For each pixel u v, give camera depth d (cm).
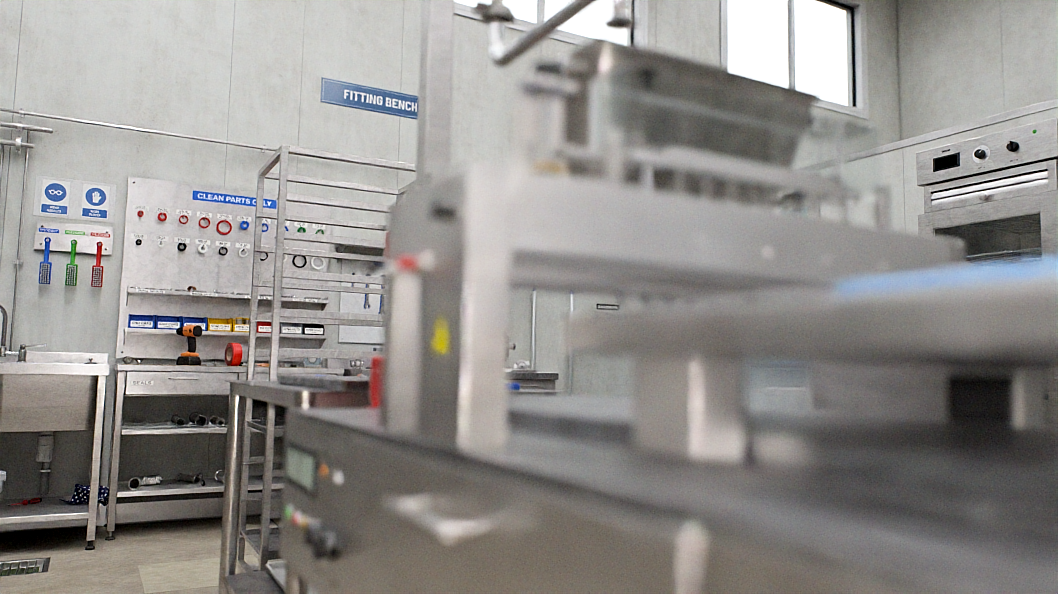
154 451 461.0
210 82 491.8
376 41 547.5
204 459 473.7
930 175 340.0
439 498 79.1
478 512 71.1
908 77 819.3
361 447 102.3
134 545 394.4
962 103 765.6
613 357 624.8
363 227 336.5
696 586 46.4
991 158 317.1
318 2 529.4
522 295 588.8
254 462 310.1
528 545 62.9
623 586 51.7
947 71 781.5
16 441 428.6
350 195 530.1
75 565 353.6
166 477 463.0
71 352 444.3
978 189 323.3
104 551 380.8
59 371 380.1
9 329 430.9
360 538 100.3
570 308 601.8
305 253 326.5
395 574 88.5
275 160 294.3
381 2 551.5
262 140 504.6
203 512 466.7
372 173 538.8
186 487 429.0
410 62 558.8
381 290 341.3
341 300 520.5
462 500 74.3
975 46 757.8
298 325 498.3
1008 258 368.6
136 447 456.6
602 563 53.9
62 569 346.4
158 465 461.4
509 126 594.3
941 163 335.5
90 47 460.6
